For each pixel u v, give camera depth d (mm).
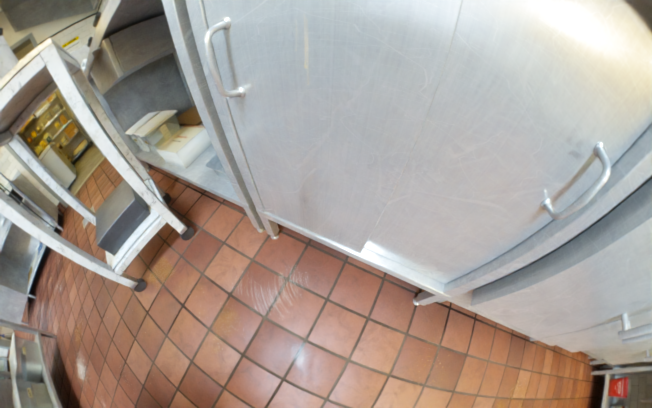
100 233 396
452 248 319
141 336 515
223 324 578
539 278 162
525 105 75
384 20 83
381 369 504
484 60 73
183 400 413
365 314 600
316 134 246
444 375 463
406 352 526
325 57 142
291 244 729
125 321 533
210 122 307
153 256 699
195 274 665
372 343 550
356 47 120
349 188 310
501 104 96
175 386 439
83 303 523
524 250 185
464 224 257
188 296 622
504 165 144
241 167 404
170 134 727
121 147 455
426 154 207
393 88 144
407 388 460
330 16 97
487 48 60
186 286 639
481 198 202
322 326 584
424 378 470
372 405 442
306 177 339
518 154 120
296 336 569
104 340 458
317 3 85
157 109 863
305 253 711
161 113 692
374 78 144
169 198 837
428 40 82
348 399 458
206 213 808
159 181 953
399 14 72
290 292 640
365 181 279
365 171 262
